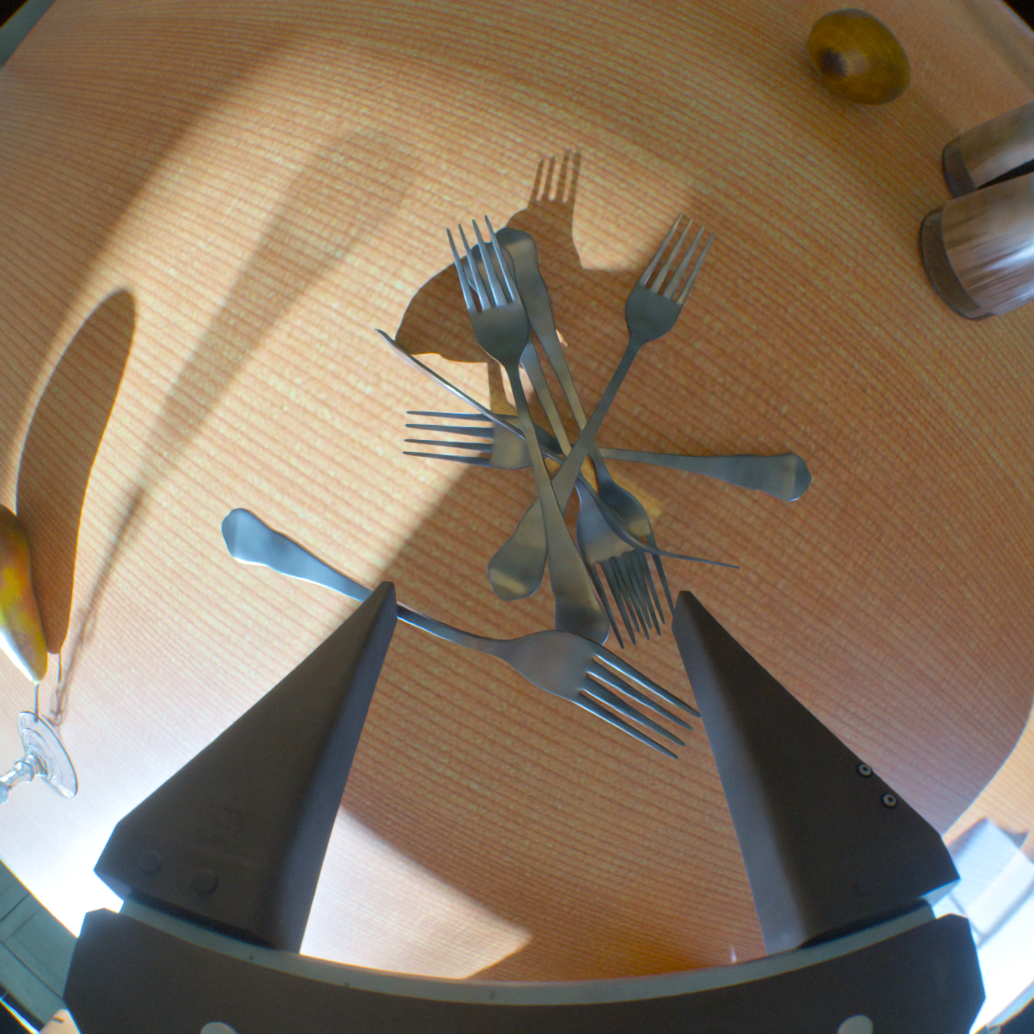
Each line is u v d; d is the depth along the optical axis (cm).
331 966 5.5
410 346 20.9
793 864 6.8
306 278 20.7
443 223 20.2
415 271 20.5
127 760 24.7
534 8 18.3
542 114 19.2
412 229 20.3
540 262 20.2
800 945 5.6
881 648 21.3
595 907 23.9
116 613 23.4
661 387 20.6
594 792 22.9
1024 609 20.5
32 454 22.7
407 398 21.2
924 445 20.0
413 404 21.2
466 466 21.4
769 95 18.3
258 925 5.6
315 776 8.6
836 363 19.9
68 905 29.0
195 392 21.6
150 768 24.6
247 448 21.8
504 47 18.8
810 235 19.2
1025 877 23.0
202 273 20.9
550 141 19.4
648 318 19.9
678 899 23.6
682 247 19.8
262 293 20.9
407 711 22.9
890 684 21.5
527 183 19.8
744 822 8.8
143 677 23.7
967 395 19.5
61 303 21.5
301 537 22.1
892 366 19.7
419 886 24.3
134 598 23.2
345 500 21.8
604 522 20.7
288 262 20.7
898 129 17.8
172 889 5.7
